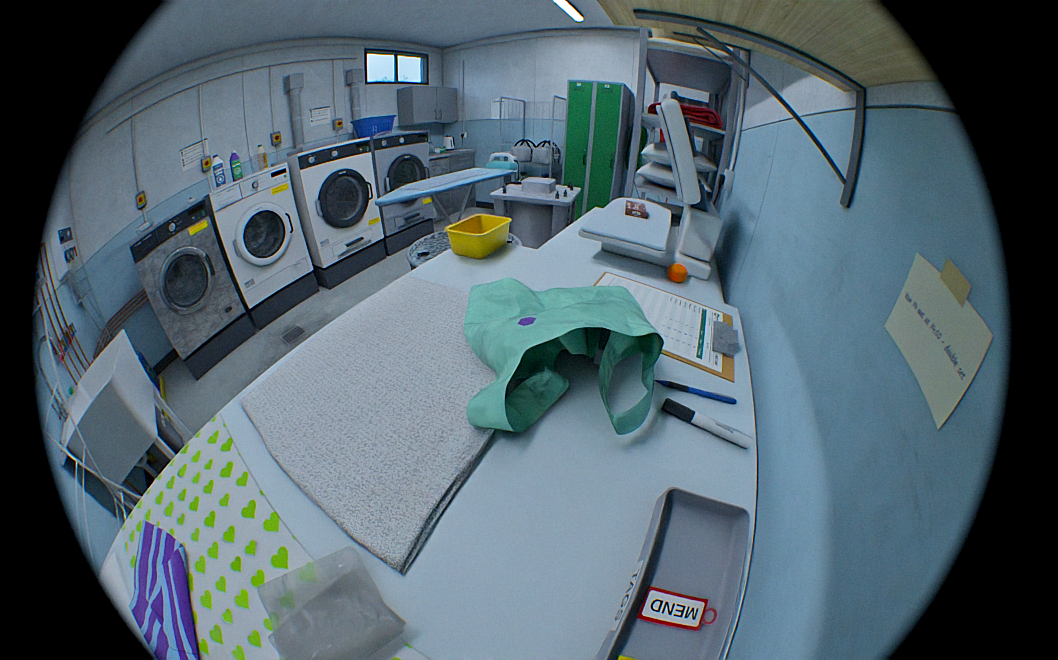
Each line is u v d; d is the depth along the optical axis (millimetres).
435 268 683
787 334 350
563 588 207
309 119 2034
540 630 174
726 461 302
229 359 1578
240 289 1603
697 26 185
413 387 385
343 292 2304
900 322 107
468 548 237
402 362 422
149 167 734
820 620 64
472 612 186
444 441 322
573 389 403
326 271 2245
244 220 1423
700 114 993
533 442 337
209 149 1246
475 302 535
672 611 172
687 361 444
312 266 2159
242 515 206
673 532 240
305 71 1668
